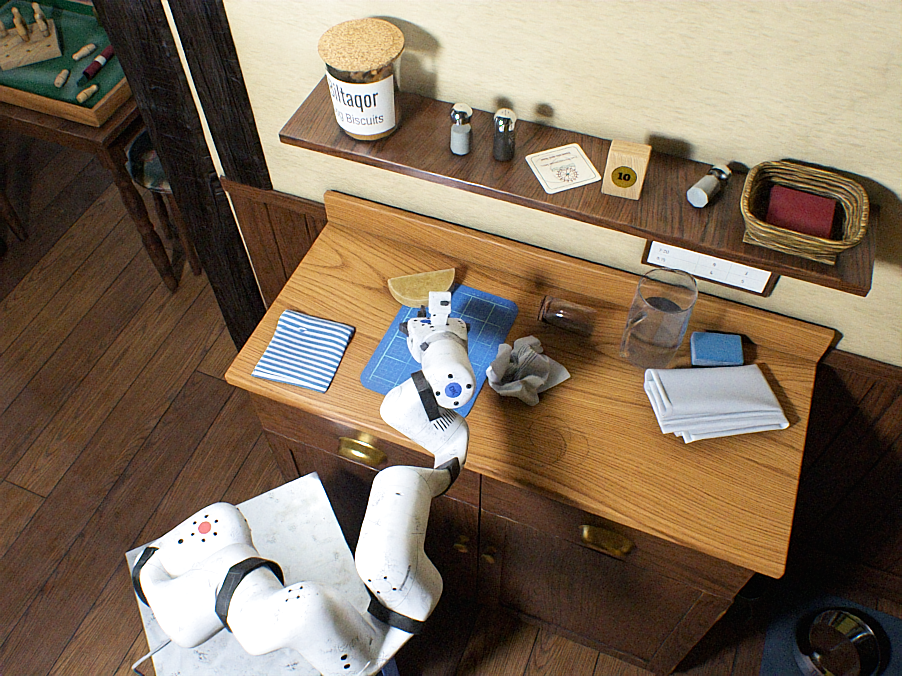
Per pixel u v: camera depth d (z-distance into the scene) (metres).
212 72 1.520
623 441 1.373
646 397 1.425
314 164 1.631
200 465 2.372
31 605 2.131
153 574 1.095
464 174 1.249
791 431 1.375
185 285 2.801
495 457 1.361
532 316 1.542
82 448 2.418
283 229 1.859
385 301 1.575
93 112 2.168
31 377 2.582
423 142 1.298
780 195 1.150
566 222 1.477
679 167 1.245
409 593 0.987
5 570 2.192
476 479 1.432
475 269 1.618
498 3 1.178
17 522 2.277
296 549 1.452
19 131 2.379
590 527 1.394
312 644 0.924
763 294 1.404
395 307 1.565
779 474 1.327
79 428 2.461
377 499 1.035
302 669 1.325
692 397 1.347
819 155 1.164
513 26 1.198
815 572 2.111
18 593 2.152
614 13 1.118
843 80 1.063
